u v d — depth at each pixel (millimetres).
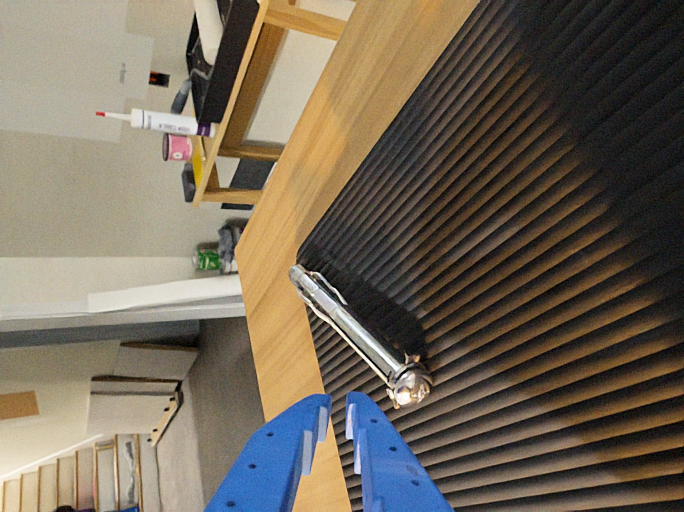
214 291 2225
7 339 2957
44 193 1781
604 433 94
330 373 192
